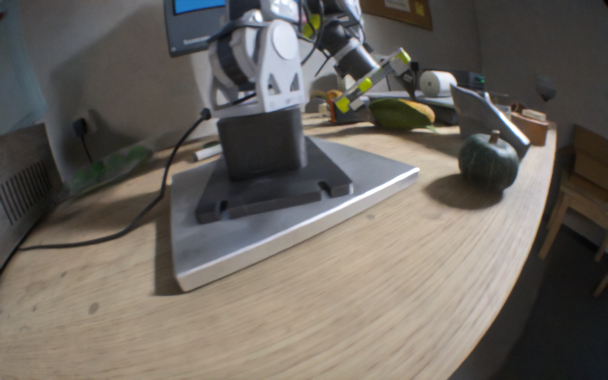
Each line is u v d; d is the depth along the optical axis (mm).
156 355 82
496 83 1215
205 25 337
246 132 188
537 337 465
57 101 369
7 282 99
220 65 180
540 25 549
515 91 1076
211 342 92
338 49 321
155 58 496
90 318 96
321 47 346
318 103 691
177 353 85
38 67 271
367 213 176
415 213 165
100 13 330
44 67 289
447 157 257
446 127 402
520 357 446
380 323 92
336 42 314
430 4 823
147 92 527
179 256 133
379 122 403
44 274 131
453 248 123
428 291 101
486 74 1267
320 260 139
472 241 123
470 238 126
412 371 66
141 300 117
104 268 146
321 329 96
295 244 154
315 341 90
